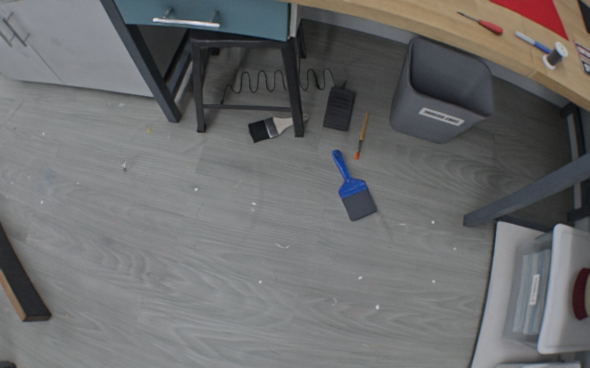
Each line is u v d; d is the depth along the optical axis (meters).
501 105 1.300
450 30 0.487
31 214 1.152
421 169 1.211
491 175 1.207
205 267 1.113
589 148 1.105
